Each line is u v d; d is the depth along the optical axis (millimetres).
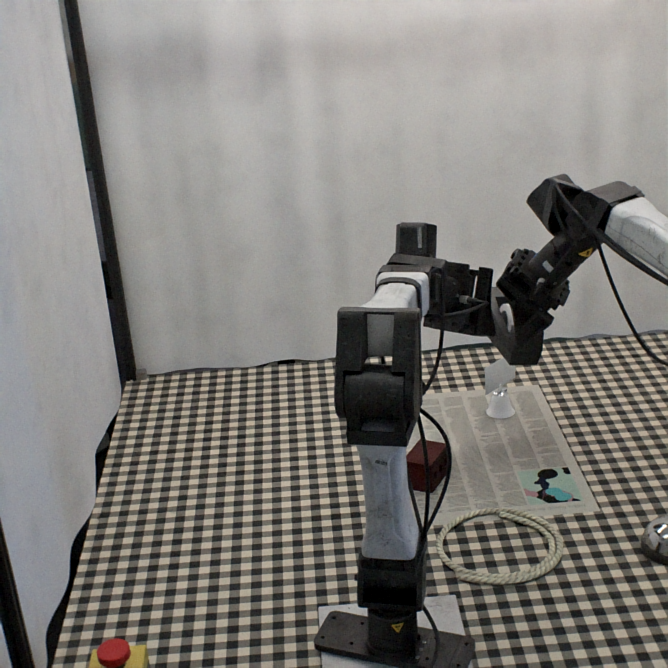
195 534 1679
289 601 1517
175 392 2117
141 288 2118
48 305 1602
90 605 1538
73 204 1863
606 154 2070
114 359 2082
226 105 1984
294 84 1975
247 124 2008
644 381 2030
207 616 1500
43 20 1753
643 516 1644
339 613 1453
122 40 1931
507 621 1449
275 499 1752
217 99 1976
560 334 2223
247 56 1959
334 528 1669
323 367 2172
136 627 1489
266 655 1420
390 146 2041
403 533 1309
